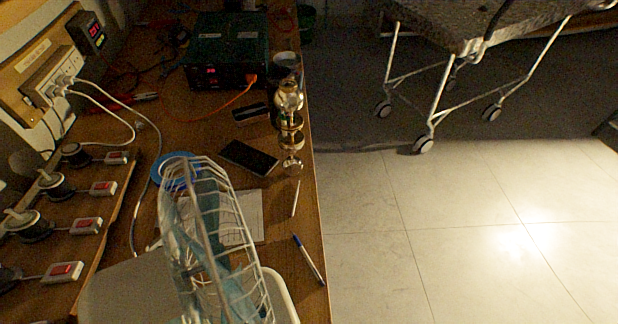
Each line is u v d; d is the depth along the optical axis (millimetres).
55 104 930
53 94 842
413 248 1581
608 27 2748
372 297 1424
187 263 445
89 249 682
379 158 1979
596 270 1534
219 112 1032
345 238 1612
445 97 2395
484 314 1385
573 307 1422
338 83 2509
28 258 673
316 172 1899
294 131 735
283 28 1416
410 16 1581
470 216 1708
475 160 1975
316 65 2676
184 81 1142
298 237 737
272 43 1328
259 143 940
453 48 1438
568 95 2412
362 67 2660
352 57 2763
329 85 2490
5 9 435
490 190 1824
